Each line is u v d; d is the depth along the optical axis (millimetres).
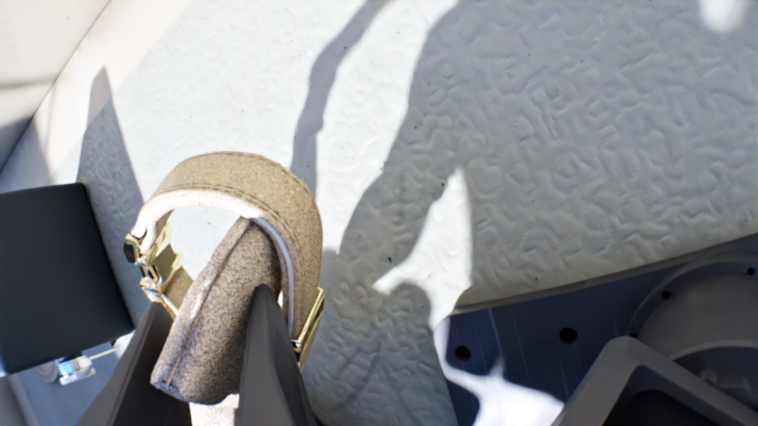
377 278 231
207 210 283
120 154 322
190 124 284
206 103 276
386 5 216
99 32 326
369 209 230
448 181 210
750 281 131
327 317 248
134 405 128
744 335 101
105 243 342
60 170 367
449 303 214
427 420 225
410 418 229
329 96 235
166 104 293
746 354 98
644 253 172
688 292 141
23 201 304
